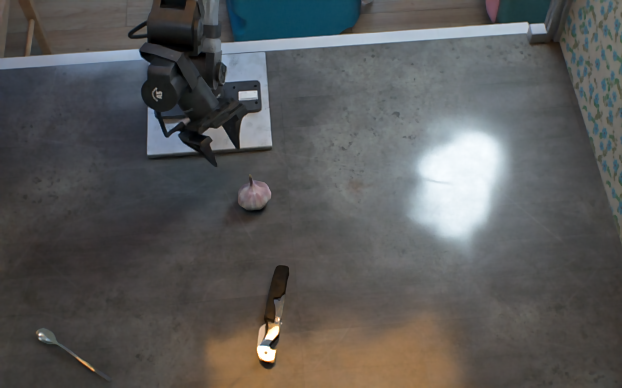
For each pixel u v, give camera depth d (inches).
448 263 58.71
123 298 57.47
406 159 63.20
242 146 63.28
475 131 64.49
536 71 67.48
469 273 58.31
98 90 66.72
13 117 65.40
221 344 55.73
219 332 56.17
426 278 58.13
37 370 54.88
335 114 65.38
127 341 55.87
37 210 61.09
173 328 56.33
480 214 60.72
